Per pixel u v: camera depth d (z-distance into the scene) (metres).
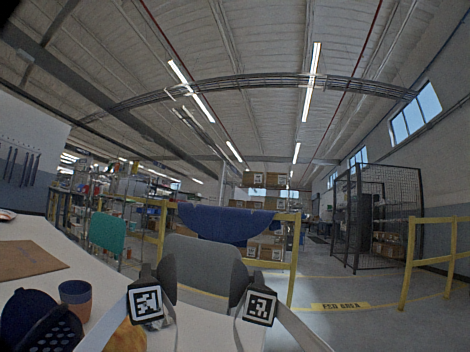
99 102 2.968
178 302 0.299
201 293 1.533
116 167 1.593
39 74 2.200
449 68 1.175
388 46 2.078
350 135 6.165
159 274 0.089
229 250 0.629
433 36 1.219
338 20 1.954
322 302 1.456
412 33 1.556
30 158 1.886
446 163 1.643
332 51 2.698
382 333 0.761
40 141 2.106
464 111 1.128
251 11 2.103
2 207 1.157
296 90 4.201
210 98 4.902
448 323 0.513
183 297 1.371
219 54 3.181
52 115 4.730
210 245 0.653
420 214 2.263
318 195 11.854
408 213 2.645
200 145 8.995
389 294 1.370
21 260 0.149
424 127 2.127
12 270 0.104
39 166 2.158
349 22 1.938
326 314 1.208
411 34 1.585
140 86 4.141
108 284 0.273
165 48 2.855
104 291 0.240
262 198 16.058
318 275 2.349
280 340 0.887
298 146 5.770
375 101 3.867
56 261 0.242
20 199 1.646
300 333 0.056
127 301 0.057
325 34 2.338
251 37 2.717
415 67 1.989
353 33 2.143
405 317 0.854
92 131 4.361
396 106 2.972
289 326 0.065
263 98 4.753
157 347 0.153
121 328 0.116
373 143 4.343
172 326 0.213
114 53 2.697
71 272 0.243
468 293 0.698
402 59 2.232
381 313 1.038
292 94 4.397
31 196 1.952
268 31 2.534
